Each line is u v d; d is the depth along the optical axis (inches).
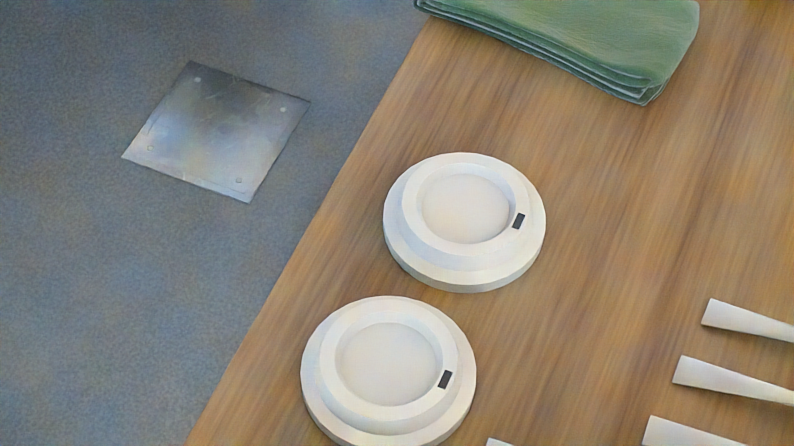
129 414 65.51
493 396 25.67
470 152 29.07
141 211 72.51
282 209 72.71
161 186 73.49
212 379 66.68
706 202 28.38
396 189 28.03
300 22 80.68
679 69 30.53
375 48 79.55
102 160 74.46
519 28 30.50
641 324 26.63
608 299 26.96
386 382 25.14
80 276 70.06
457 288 26.88
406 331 25.78
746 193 28.54
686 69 30.54
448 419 24.98
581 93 30.08
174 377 66.71
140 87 77.56
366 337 25.70
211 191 73.34
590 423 25.37
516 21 30.46
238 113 76.40
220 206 72.77
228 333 68.21
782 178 28.78
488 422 25.35
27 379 66.54
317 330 26.07
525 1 31.07
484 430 25.25
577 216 28.13
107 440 64.69
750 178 28.77
